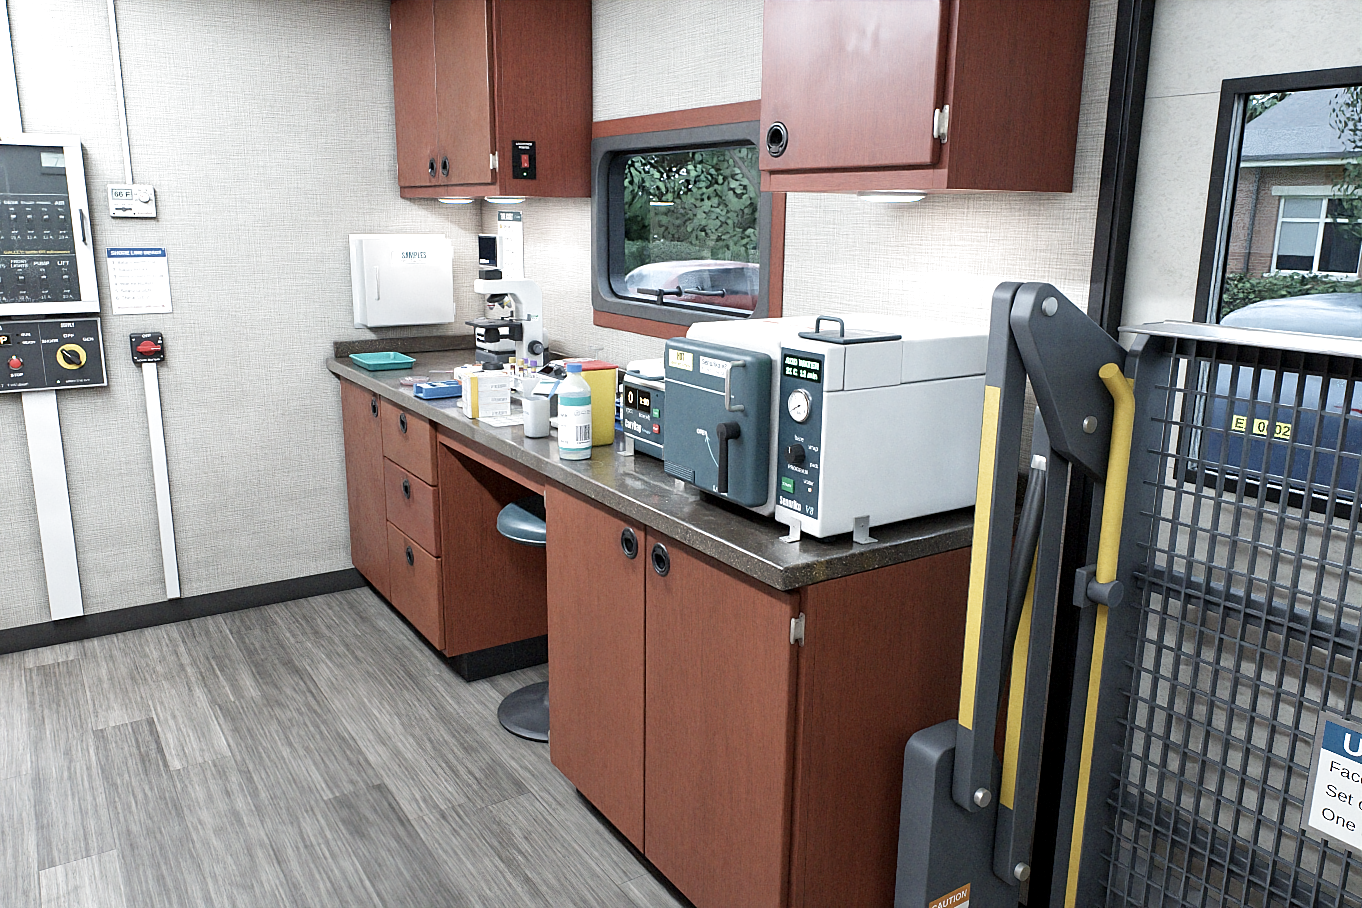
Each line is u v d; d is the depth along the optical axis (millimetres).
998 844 1728
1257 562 1609
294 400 3671
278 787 2578
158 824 2418
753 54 2446
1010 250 1890
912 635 1762
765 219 2465
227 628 3546
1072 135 1738
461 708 2997
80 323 3203
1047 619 1634
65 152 3060
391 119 3667
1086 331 1475
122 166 3240
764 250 2482
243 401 3577
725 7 2516
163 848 2328
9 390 3136
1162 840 1806
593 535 2156
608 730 2201
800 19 1805
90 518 3384
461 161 3163
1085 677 1671
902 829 1698
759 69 2434
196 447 3522
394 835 2386
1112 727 1669
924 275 2073
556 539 2311
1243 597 1467
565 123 3074
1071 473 1825
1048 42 1661
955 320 2018
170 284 3380
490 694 3085
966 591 1820
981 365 1786
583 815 2473
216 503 3593
